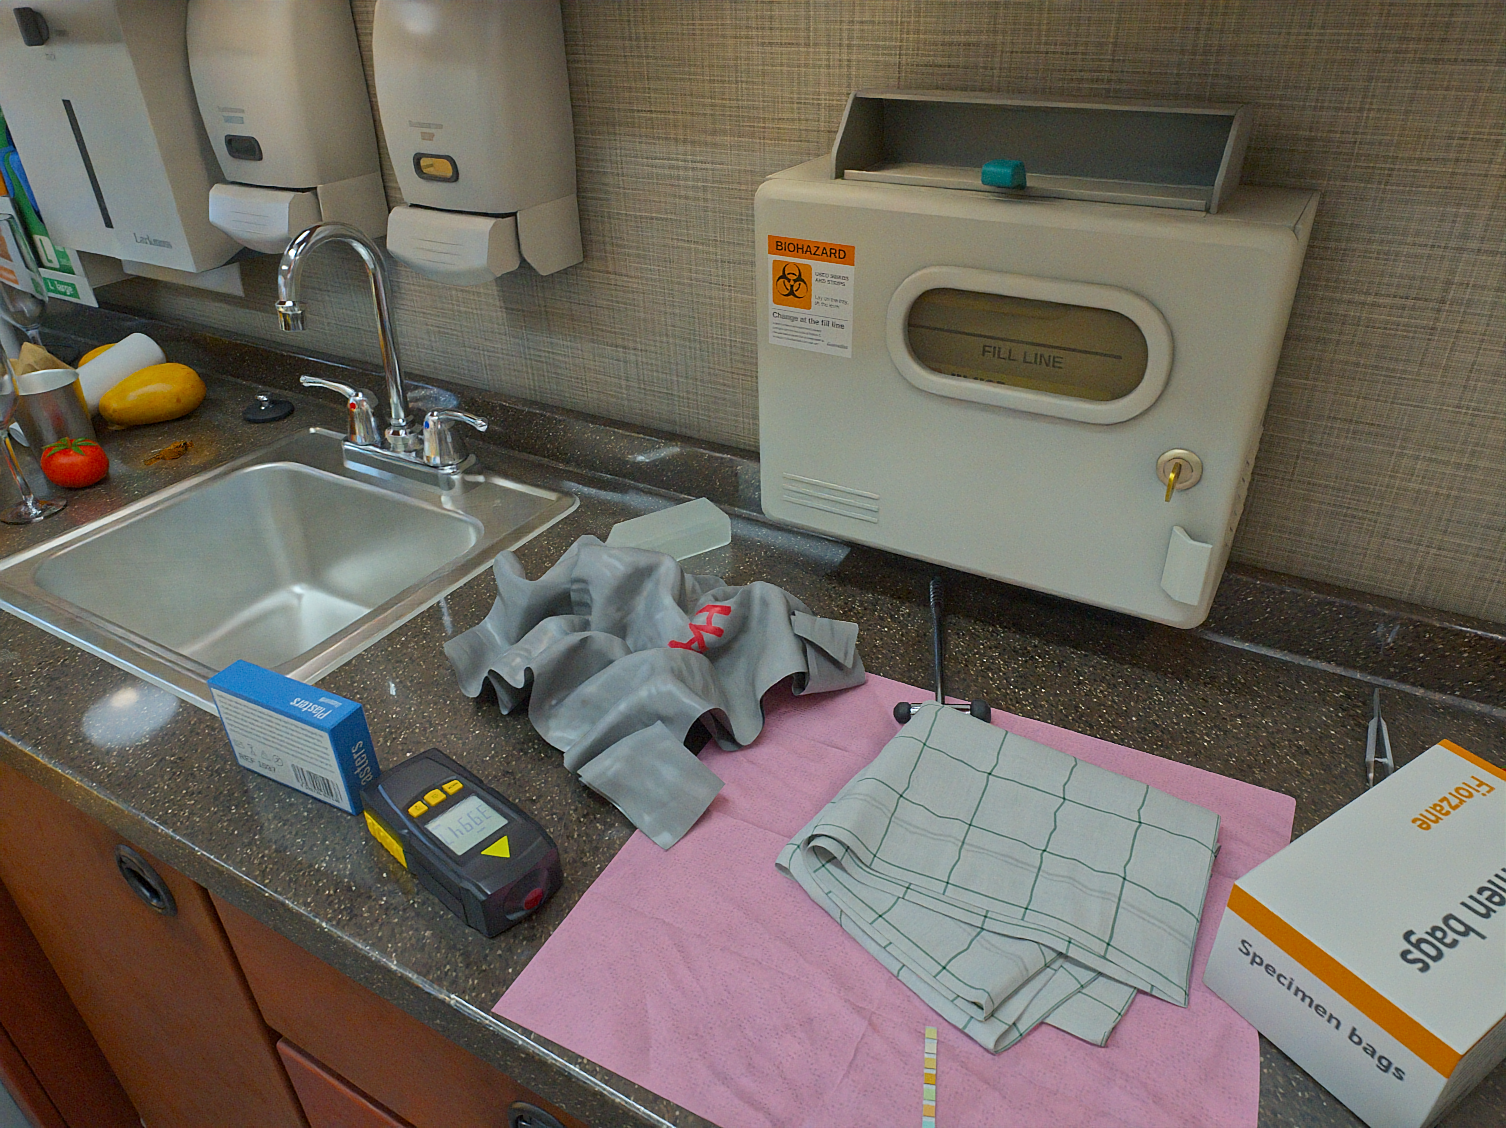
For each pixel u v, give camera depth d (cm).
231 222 99.7
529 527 94.2
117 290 138.0
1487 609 69.0
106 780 67.2
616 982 53.1
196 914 71.1
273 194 96.6
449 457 99.6
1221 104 59.8
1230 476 61.6
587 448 103.1
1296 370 68.2
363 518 104.8
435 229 86.9
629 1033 50.6
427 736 70.2
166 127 101.2
